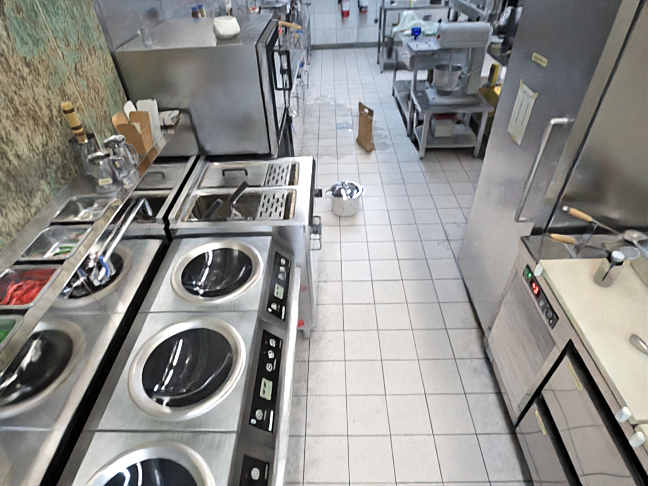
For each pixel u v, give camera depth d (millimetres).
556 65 1296
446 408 1838
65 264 1060
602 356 1036
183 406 1062
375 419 1812
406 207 3129
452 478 1604
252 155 2118
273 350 1288
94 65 1604
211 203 1872
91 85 1582
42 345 917
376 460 1672
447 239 2803
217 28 1738
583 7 1142
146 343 1206
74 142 1425
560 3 1258
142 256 1416
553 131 1328
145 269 1436
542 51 1380
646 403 930
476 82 3377
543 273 1313
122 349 1212
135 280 1362
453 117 3613
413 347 2109
